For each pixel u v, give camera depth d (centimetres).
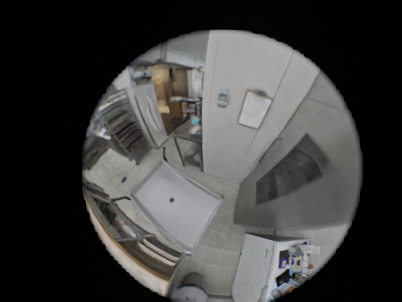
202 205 77.3
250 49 21.3
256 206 74.1
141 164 157.1
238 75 39.4
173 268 39.6
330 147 18.8
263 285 29.4
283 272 30.8
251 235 95.9
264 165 85.0
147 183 76.3
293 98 39.4
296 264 33.8
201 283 49.0
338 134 14.3
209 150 115.2
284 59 19.6
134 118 110.7
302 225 23.7
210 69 38.2
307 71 18.4
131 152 132.0
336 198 13.3
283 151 56.4
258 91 45.4
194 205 75.7
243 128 76.8
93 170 94.0
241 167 128.5
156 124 148.4
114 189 102.9
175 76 191.6
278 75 30.8
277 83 35.9
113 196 94.4
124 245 31.5
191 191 83.4
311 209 22.8
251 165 118.7
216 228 119.2
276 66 26.1
